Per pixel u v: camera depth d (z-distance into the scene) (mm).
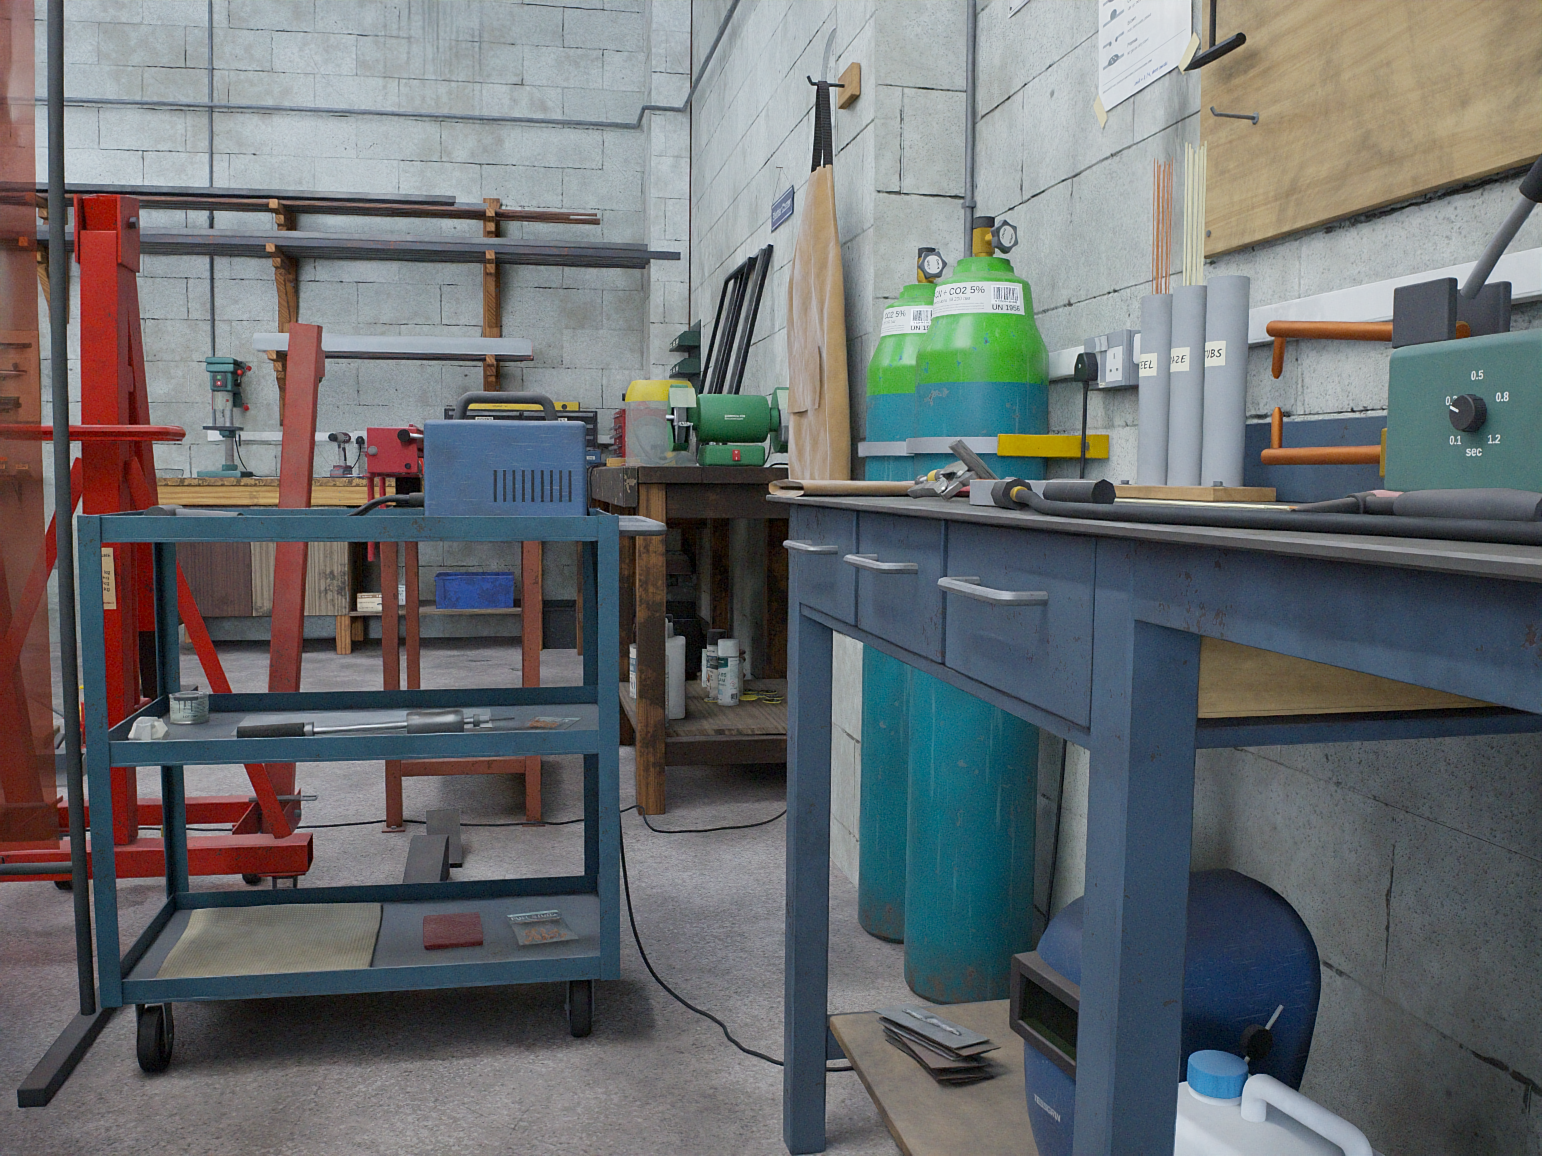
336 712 2218
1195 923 1186
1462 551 458
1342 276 1476
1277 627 605
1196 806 1813
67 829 2708
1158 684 758
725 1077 1918
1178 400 1627
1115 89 2021
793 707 1650
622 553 4251
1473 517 687
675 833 3247
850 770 2871
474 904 2292
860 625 1331
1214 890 1239
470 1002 2182
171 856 2220
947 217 2678
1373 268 1421
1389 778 1403
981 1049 1497
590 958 1968
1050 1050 1206
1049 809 2316
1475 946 1269
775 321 4662
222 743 1830
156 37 6531
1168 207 1699
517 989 2241
